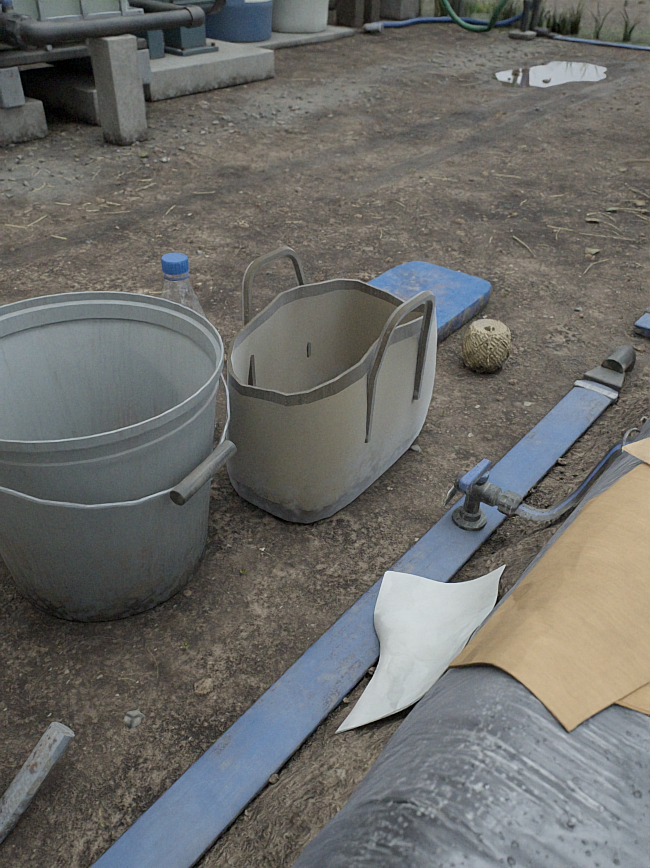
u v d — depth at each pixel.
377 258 1.598
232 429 0.877
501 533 0.905
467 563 0.867
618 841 0.324
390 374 0.889
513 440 1.071
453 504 0.953
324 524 0.915
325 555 0.872
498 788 0.341
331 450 0.843
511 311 1.408
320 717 0.690
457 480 0.879
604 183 2.060
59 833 0.611
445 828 0.326
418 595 0.801
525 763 0.351
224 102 2.725
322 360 1.078
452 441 1.066
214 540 0.888
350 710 0.697
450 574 0.840
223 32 3.554
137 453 0.646
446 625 0.740
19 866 0.590
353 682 0.722
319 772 0.606
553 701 0.375
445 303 1.354
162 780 0.649
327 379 1.103
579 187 2.029
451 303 1.352
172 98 2.748
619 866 0.316
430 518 0.929
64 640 0.764
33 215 1.743
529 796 0.338
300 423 0.818
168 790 0.632
